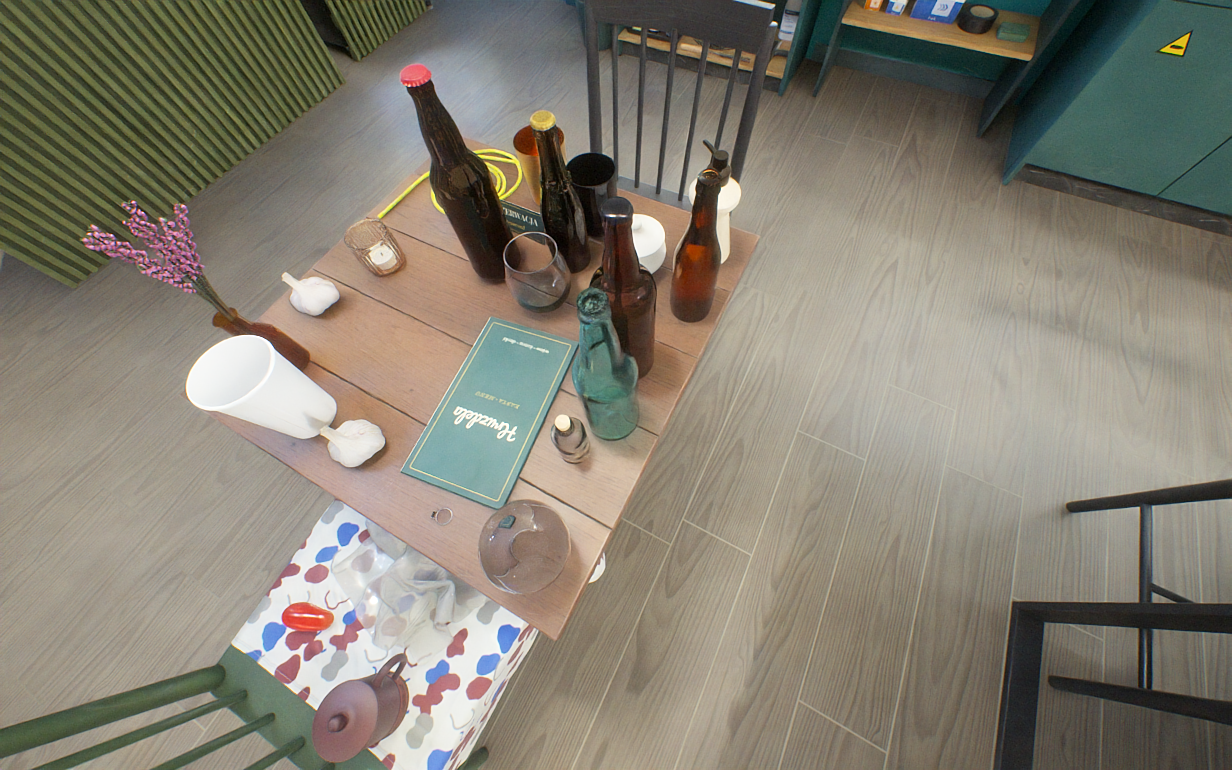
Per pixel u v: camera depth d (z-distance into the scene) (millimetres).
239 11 1801
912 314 1491
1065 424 1295
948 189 1753
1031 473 1234
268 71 1965
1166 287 1499
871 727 993
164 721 584
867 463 1266
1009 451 1265
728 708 1019
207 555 1223
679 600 1125
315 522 1253
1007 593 1102
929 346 1432
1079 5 1655
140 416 1432
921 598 1105
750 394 1380
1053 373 1371
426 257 710
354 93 2231
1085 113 1467
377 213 762
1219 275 1513
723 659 1063
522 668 1071
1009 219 1668
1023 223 1656
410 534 513
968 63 1937
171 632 1138
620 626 1104
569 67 2259
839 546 1168
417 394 597
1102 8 1545
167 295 1664
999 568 1129
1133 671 1020
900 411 1334
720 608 1113
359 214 1824
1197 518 1164
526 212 689
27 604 1184
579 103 2115
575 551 497
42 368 1534
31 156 1495
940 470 1248
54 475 1350
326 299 647
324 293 644
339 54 2409
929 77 2033
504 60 2314
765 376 1406
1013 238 1625
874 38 2022
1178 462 1232
